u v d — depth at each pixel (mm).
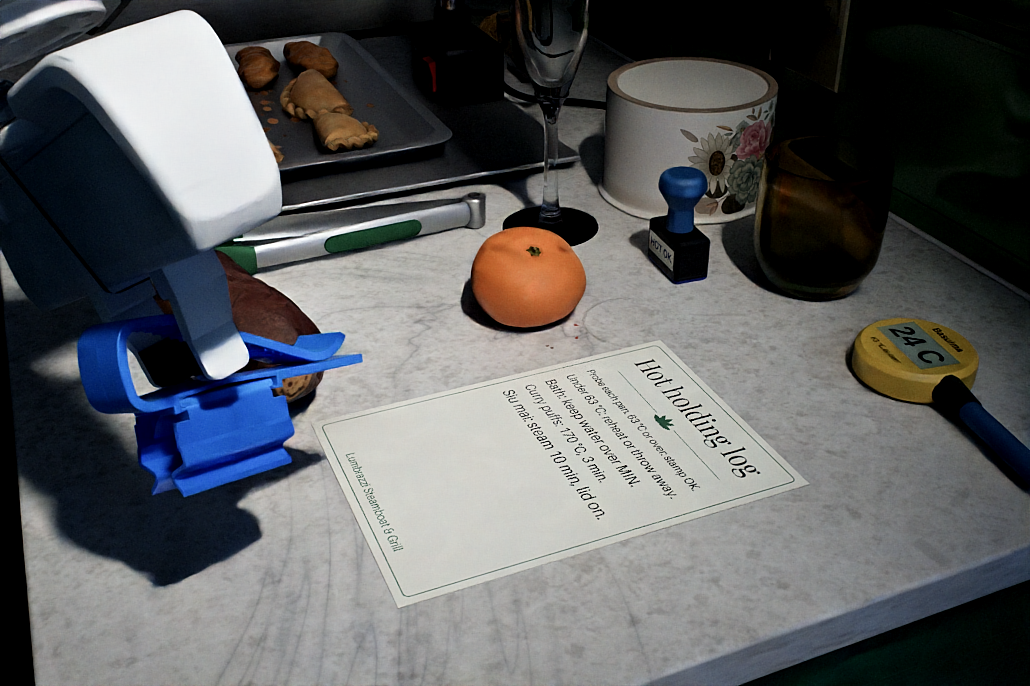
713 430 593
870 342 632
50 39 433
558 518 534
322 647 467
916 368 609
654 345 666
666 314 698
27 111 373
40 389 632
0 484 1873
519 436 590
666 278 738
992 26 693
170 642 470
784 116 909
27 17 390
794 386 629
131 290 463
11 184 455
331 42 1099
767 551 515
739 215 811
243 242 788
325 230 787
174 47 355
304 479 562
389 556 512
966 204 745
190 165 348
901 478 559
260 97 996
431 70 970
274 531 529
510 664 458
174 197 345
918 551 514
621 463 569
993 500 544
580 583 498
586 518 534
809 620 479
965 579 509
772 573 502
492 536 523
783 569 505
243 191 357
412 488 554
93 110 344
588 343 670
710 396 620
